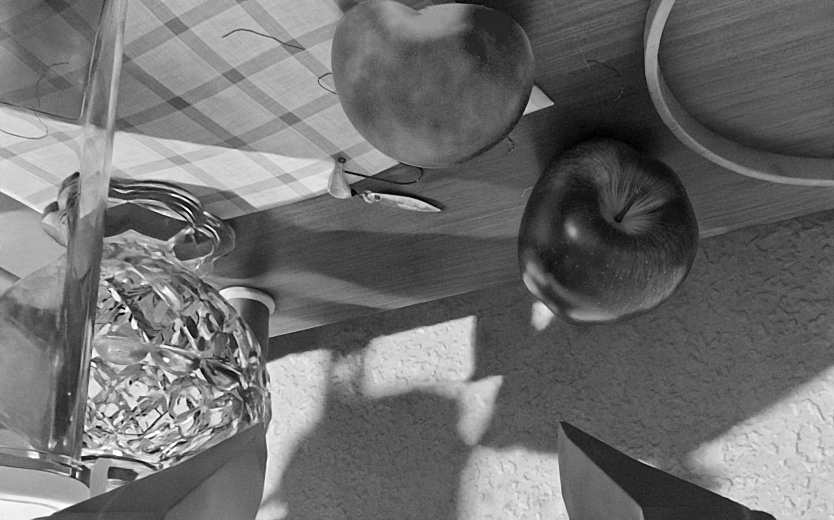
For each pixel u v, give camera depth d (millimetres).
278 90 440
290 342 716
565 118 457
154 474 246
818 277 577
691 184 501
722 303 596
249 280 583
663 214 451
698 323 599
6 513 319
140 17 402
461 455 639
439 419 652
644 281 447
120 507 224
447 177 496
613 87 439
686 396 590
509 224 532
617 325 619
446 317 670
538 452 619
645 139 471
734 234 604
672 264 448
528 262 464
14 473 305
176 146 474
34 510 317
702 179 498
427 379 664
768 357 577
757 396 574
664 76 433
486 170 491
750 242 599
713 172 493
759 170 474
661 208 454
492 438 634
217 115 455
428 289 592
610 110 453
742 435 571
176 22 405
